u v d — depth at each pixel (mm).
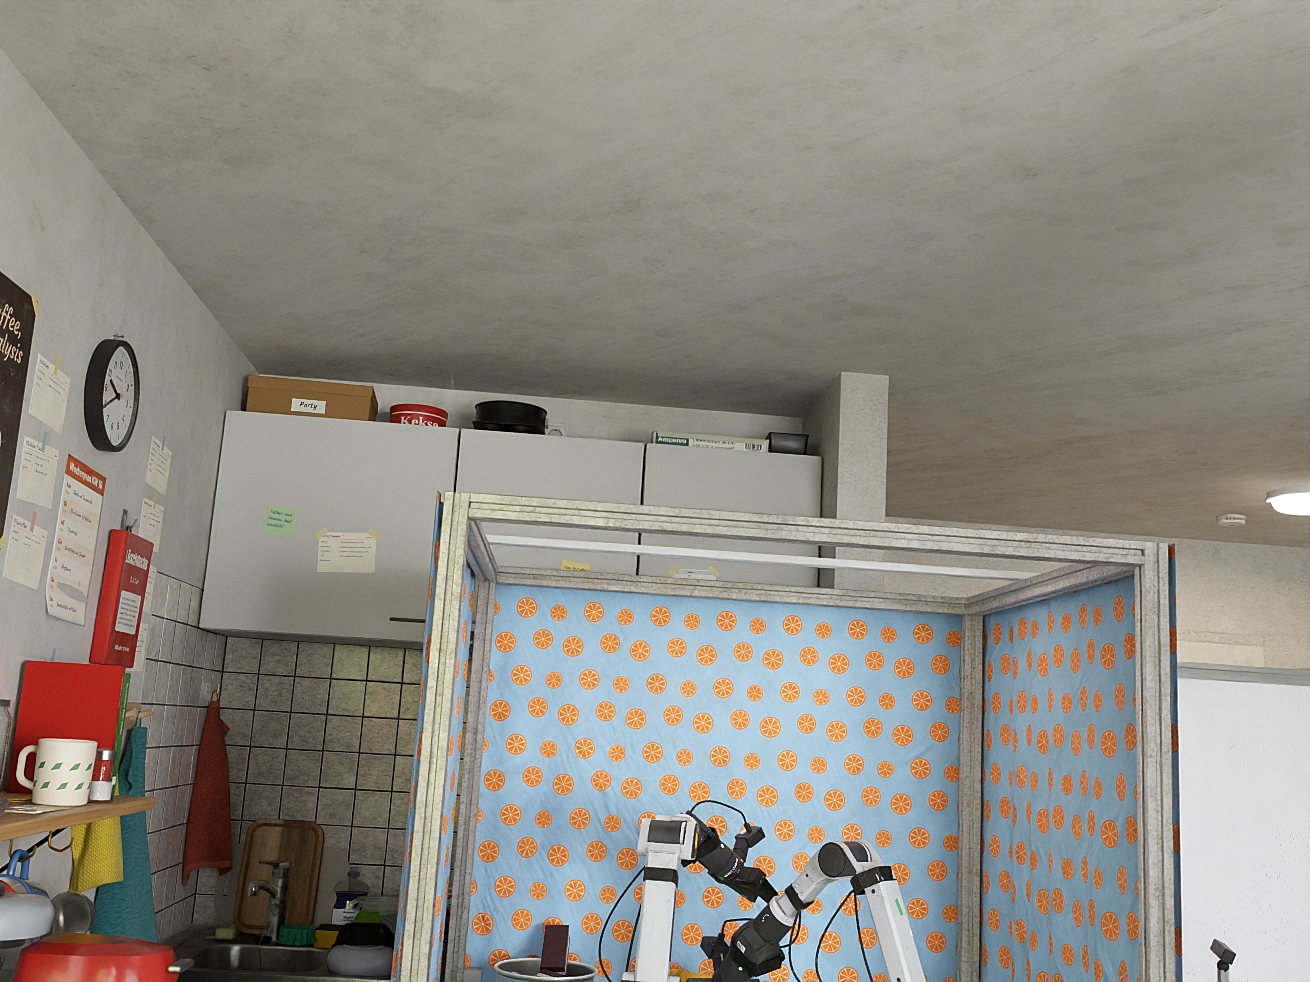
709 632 2970
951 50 1766
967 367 3215
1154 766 2002
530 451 3388
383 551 3306
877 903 2047
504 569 2906
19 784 2099
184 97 2039
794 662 2964
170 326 2836
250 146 2202
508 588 2950
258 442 3329
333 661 3556
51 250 2160
